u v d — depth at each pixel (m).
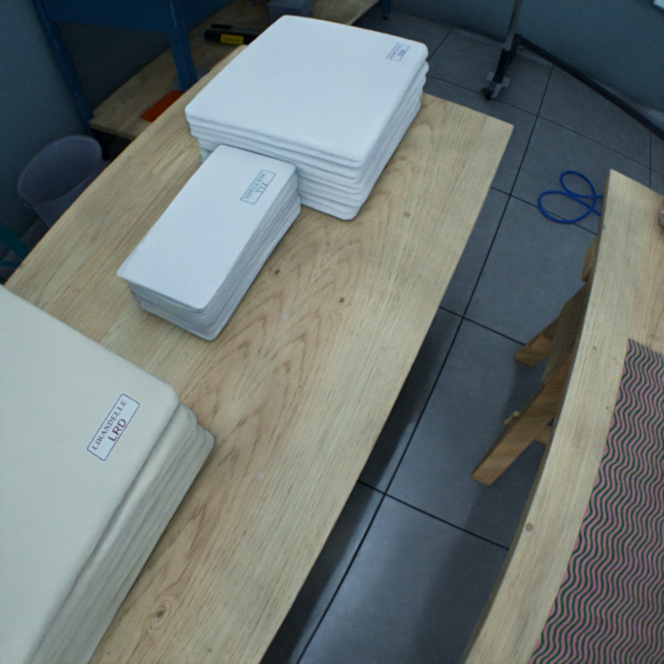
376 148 0.645
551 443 0.550
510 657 0.432
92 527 0.358
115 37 1.619
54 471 0.377
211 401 0.575
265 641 0.447
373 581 1.142
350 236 0.691
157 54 1.887
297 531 0.505
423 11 2.391
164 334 0.617
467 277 1.573
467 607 1.103
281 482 0.530
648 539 0.484
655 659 0.411
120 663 0.426
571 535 0.495
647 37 1.829
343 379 0.589
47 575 0.334
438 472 1.276
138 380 0.420
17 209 1.586
